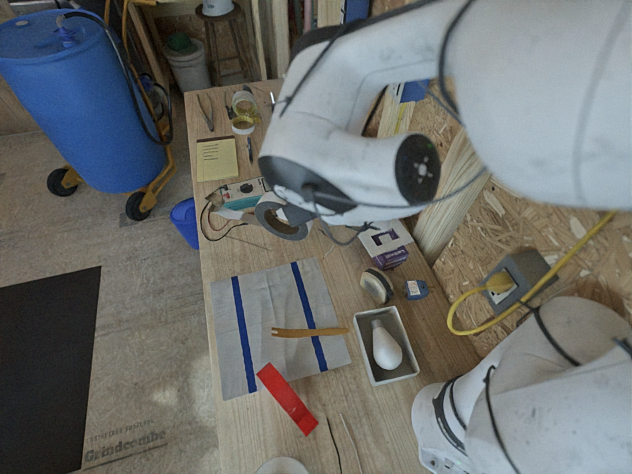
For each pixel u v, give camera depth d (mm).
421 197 305
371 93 333
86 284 1742
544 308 406
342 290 801
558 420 283
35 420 1377
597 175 138
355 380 682
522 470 289
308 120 298
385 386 676
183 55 2423
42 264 1815
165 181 2090
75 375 1480
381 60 286
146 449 1325
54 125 1575
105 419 1385
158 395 1440
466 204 727
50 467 1285
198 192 982
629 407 247
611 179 137
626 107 120
